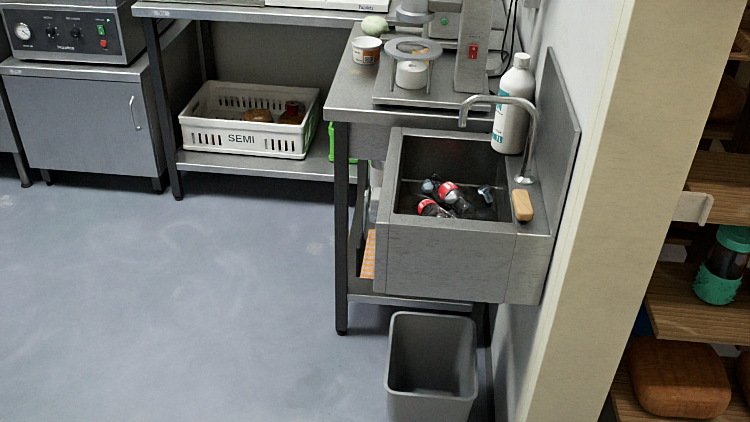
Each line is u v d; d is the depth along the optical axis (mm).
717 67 969
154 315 2342
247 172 2810
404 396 1708
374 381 2130
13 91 2676
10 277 2479
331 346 2249
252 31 3163
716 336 1355
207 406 2026
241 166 2813
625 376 1658
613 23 1026
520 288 1435
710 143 3215
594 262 1205
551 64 1483
